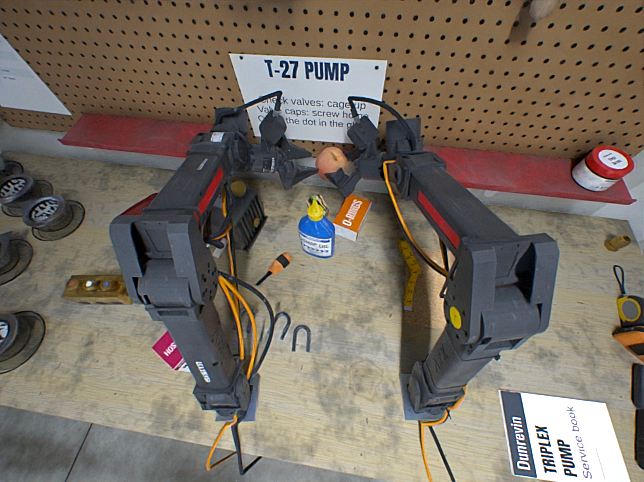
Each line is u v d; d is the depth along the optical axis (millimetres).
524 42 456
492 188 600
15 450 1292
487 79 514
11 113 781
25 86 690
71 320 689
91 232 811
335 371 626
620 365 624
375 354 642
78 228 819
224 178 453
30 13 536
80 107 724
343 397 601
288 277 736
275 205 850
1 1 525
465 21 444
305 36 498
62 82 664
